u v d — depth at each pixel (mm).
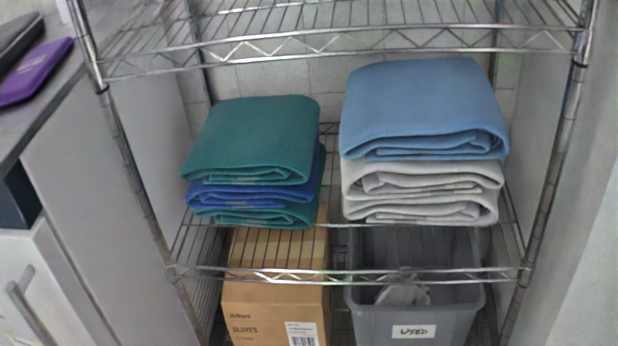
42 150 551
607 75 525
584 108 608
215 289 1260
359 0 887
